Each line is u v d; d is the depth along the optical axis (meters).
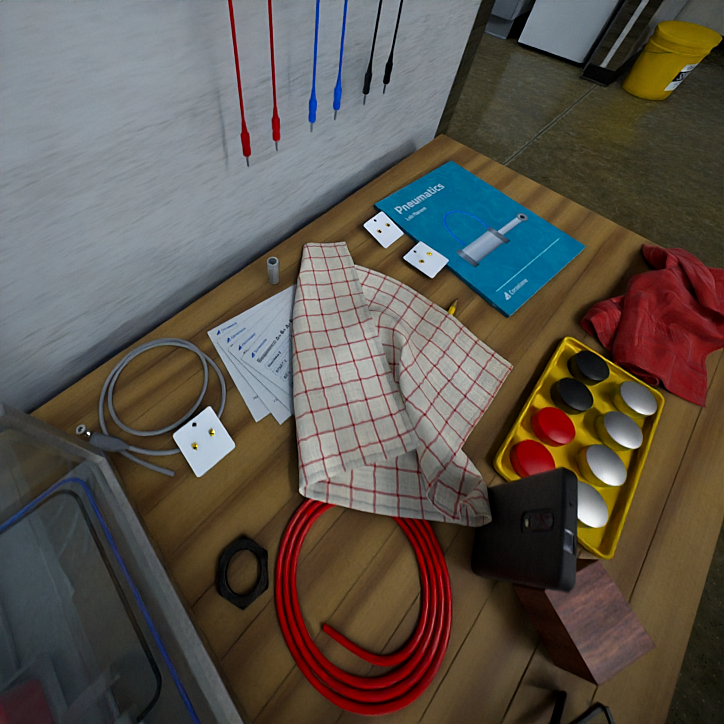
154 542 0.368
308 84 0.527
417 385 0.461
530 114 2.254
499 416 0.462
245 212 0.600
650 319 0.529
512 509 0.335
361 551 0.378
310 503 0.399
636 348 0.495
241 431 0.447
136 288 0.530
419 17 0.615
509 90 2.432
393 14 0.565
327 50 0.514
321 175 0.693
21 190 0.346
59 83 0.317
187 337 0.522
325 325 0.528
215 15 0.376
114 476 0.391
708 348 0.510
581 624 0.304
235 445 0.437
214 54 0.400
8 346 0.438
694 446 0.444
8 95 0.298
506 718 0.311
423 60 0.703
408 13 0.589
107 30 0.319
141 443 0.437
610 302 0.548
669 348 0.496
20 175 0.338
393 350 0.505
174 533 0.385
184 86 0.398
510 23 2.858
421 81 0.745
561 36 2.622
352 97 0.617
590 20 2.464
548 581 0.257
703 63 2.716
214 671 0.305
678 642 0.340
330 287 0.570
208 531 0.386
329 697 0.313
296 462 0.427
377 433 0.443
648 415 0.447
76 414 0.456
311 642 0.333
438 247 0.622
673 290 0.532
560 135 2.119
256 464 0.425
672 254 0.576
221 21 0.384
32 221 0.370
